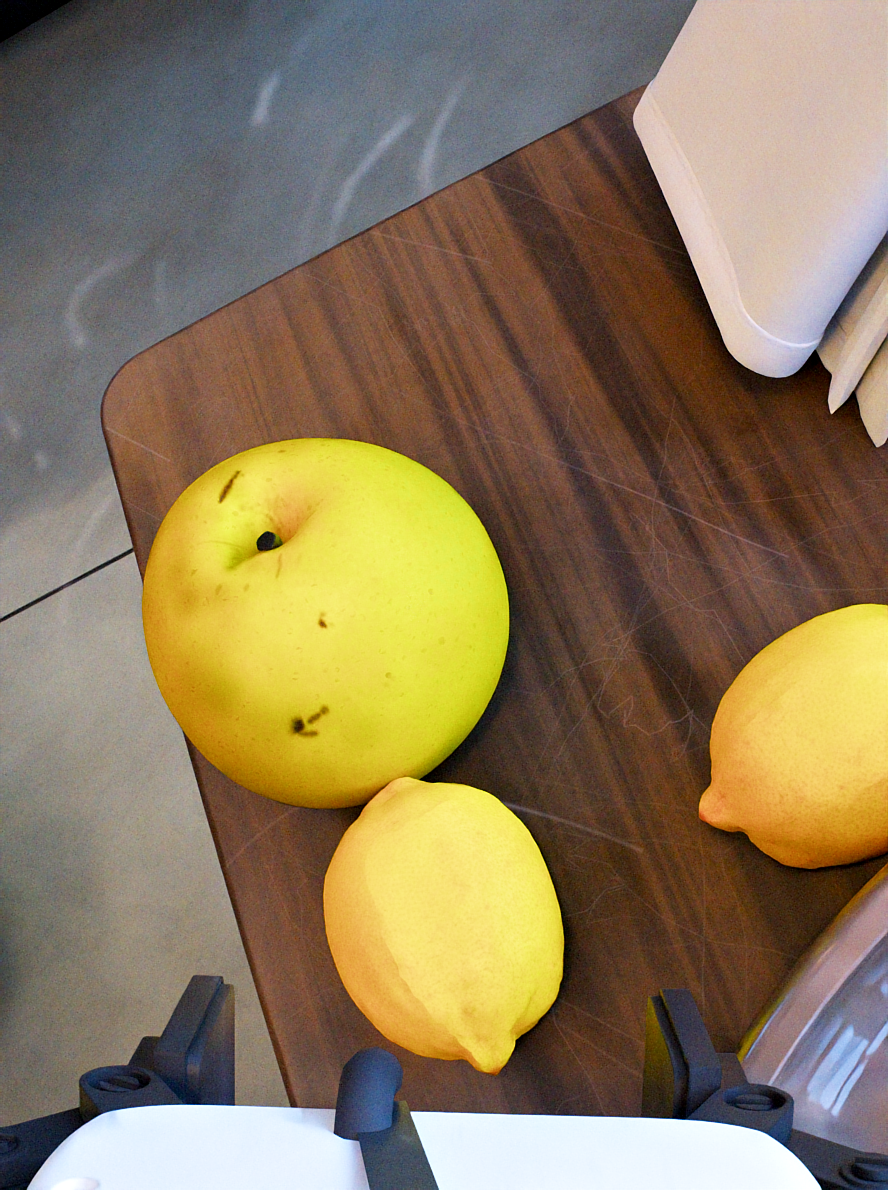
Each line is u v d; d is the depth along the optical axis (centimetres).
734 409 41.8
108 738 135.0
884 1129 28.9
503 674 41.0
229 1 167.4
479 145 147.0
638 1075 35.8
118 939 127.0
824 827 32.6
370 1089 19.4
